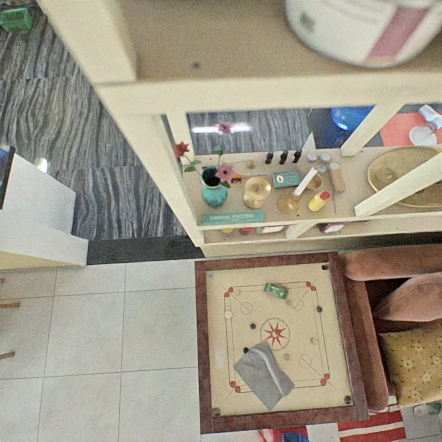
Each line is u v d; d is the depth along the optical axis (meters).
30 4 2.975
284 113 2.503
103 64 0.239
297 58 0.273
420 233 1.590
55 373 1.803
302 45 0.279
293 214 0.896
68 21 0.198
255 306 1.353
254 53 0.274
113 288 1.986
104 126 2.442
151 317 1.925
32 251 1.460
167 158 0.419
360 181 0.938
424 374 1.308
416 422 1.729
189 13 0.293
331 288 1.384
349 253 1.428
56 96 2.549
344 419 1.185
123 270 2.029
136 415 1.731
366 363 1.311
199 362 1.254
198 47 0.276
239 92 0.287
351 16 0.229
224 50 0.275
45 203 1.820
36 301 1.951
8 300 1.951
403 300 1.290
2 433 1.683
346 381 1.249
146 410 1.741
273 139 2.410
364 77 0.276
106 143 2.384
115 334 1.886
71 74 2.638
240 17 0.291
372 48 0.249
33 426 1.703
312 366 1.268
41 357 1.833
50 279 2.002
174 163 0.471
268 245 1.636
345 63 0.271
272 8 0.296
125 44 0.229
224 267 1.397
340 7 0.228
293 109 2.519
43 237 1.560
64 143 2.381
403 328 1.519
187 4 0.297
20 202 1.586
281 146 2.388
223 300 1.361
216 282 1.389
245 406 1.214
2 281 1.979
